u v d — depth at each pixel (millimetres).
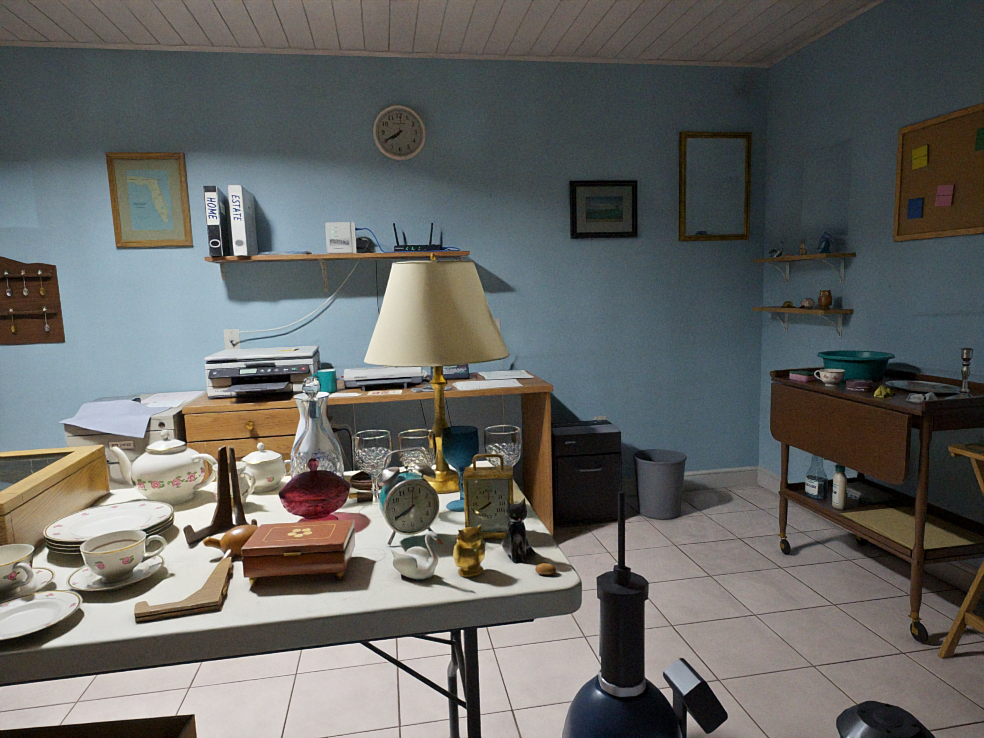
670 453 3295
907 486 2595
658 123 3290
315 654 2071
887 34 2571
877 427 2063
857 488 2622
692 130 3326
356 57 2999
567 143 3222
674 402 3505
